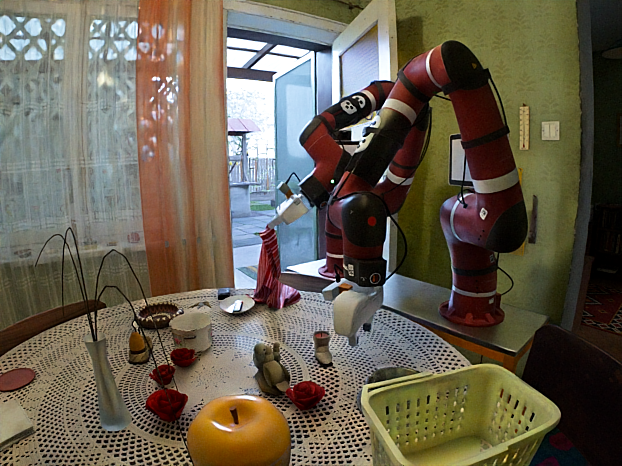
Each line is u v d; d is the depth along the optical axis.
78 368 0.667
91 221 1.483
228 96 13.456
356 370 0.705
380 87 1.179
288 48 4.368
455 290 1.019
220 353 0.777
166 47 1.527
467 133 0.705
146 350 0.731
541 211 1.424
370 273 0.676
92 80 1.592
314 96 2.654
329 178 0.992
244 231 6.410
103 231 1.515
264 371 0.632
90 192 1.618
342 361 0.744
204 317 0.845
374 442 0.400
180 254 1.704
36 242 1.475
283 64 4.927
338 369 0.711
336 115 1.054
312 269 1.562
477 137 0.692
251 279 3.685
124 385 0.628
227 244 1.871
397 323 0.908
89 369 0.669
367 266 0.674
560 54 1.234
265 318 0.970
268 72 4.779
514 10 1.362
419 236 2.055
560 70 1.250
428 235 1.997
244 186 8.164
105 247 1.528
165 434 0.503
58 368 0.655
